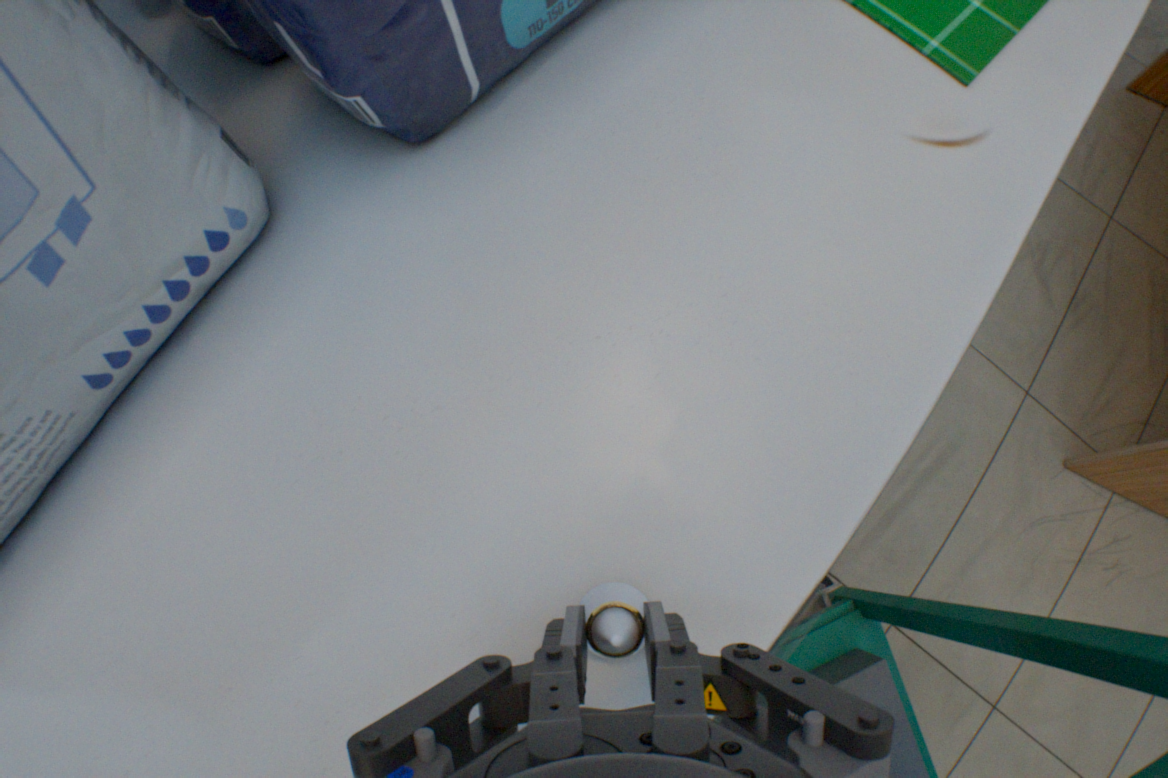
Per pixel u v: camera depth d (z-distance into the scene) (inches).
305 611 9.41
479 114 11.66
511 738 4.97
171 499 10.08
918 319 9.90
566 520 9.51
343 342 10.58
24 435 8.51
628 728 5.01
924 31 11.47
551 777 3.05
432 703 5.55
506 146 11.39
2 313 6.97
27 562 9.97
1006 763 35.68
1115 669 13.20
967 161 10.66
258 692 9.09
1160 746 34.68
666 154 11.08
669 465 9.61
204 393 10.57
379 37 8.31
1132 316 43.41
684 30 11.92
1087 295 44.24
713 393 9.85
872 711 4.57
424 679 9.01
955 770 35.96
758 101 11.29
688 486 9.50
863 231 10.40
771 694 5.43
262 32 11.40
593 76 11.71
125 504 10.13
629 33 11.98
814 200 10.63
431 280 10.75
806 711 4.97
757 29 11.82
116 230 7.89
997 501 40.73
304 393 10.39
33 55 5.62
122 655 9.38
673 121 11.28
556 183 11.08
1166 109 48.56
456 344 10.40
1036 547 39.51
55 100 6.13
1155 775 8.69
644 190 10.91
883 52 11.49
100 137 6.90
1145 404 41.39
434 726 5.25
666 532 9.35
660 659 6.28
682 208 10.76
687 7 12.11
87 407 9.54
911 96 11.14
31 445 8.79
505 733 6.20
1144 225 45.49
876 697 27.07
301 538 9.73
